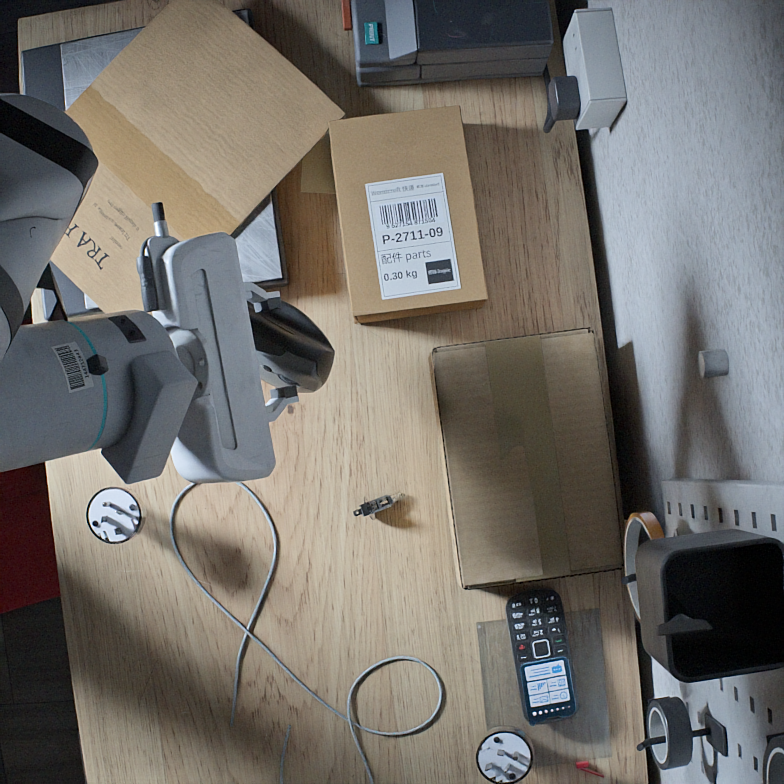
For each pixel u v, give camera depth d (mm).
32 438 826
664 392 1028
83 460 1203
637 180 1032
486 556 1107
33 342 838
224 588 1195
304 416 1204
